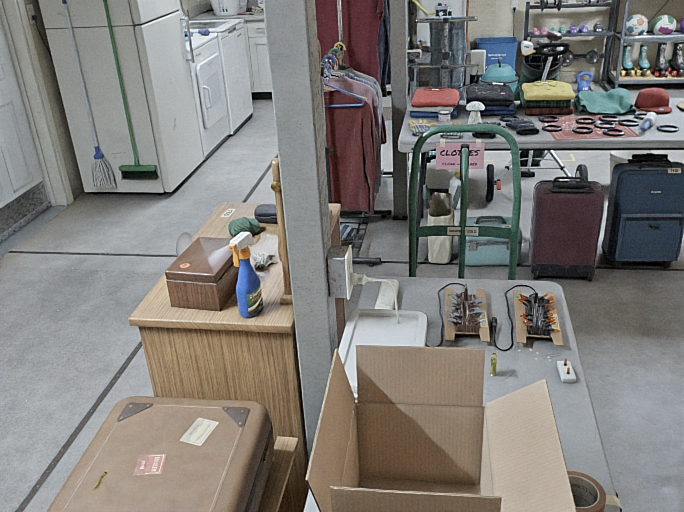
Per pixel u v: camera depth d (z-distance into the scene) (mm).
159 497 1443
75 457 2549
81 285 3771
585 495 1302
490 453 1142
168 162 4805
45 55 4570
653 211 3412
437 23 4244
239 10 7051
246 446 1570
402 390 1271
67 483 1500
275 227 2258
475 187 4723
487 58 6941
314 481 982
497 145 3293
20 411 2812
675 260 3472
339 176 3670
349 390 1262
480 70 4299
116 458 1557
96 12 4359
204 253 1860
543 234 3406
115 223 4527
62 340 3279
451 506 932
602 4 6683
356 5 3907
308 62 1373
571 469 1375
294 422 1882
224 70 5865
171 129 4842
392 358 1250
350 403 1250
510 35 7090
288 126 1443
